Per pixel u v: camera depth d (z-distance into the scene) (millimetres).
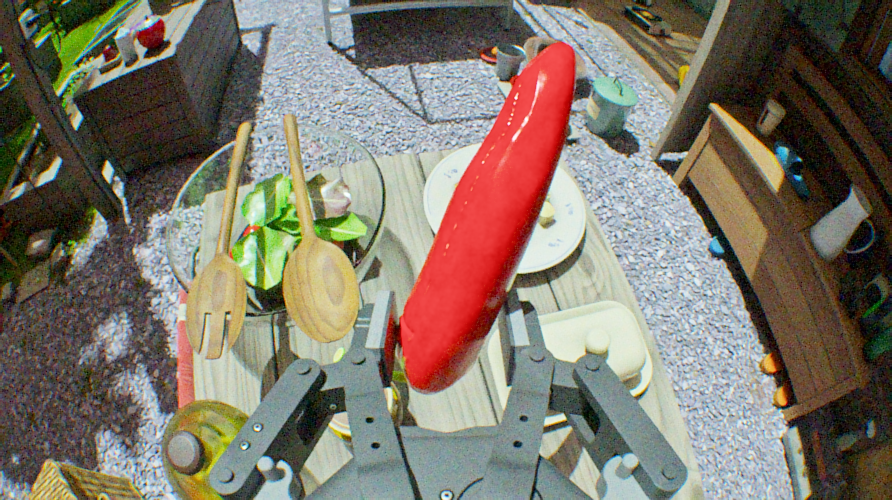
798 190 1015
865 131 744
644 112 1911
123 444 896
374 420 105
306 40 2107
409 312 158
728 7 967
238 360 372
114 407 953
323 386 128
